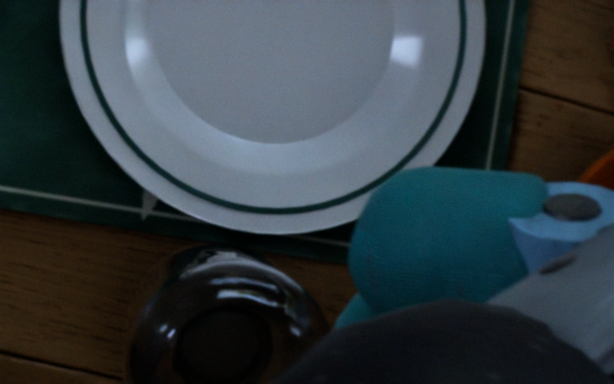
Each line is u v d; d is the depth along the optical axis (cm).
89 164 44.5
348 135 44.0
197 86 43.9
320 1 43.9
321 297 45.9
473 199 9.4
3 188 44.4
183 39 43.7
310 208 43.3
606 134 46.0
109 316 45.6
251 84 44.0
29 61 44.1
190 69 43.8
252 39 43.9
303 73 44.1
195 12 43.7
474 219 9.3
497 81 45.0
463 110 43.2
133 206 44.7
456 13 43.1
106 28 42.7
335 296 45.9
